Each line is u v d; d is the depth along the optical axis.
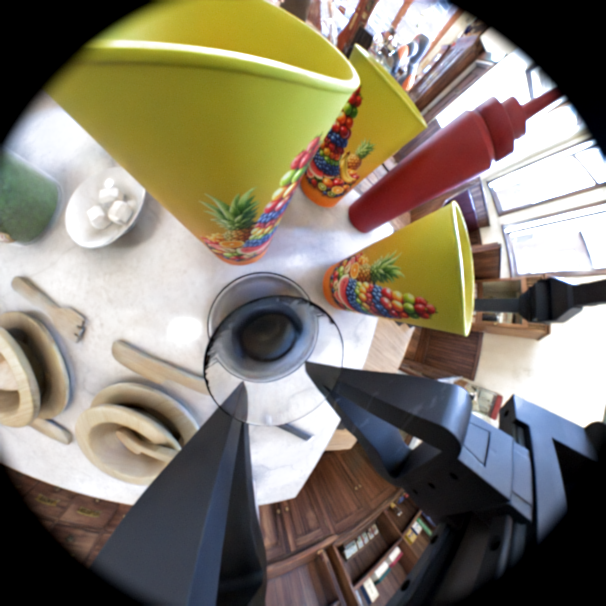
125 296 0.076
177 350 0.097
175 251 0.094
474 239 1.456
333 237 0.157
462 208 1.278
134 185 0.061
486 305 0.215
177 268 0.095
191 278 0.101
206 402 0.106
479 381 1.027
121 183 0.056
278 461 0.138
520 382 0.605
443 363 1.577
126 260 0.075
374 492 0.734
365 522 0.477
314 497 0.630
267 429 0.131
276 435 0.136
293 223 0.136
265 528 0.362
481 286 1.105
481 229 1.337
